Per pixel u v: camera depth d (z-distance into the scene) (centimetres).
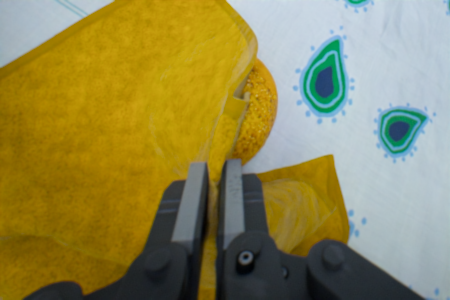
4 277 13.0
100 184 15.2
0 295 12.9
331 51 24.5
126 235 14.7
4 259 13.2
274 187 16.2
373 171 22.3
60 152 15.5
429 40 29.0
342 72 24.2
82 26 18.3
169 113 16.0
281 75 22.2
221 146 9.8
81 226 13.9
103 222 14.4
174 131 15.7
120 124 17.3
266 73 19.4
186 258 6.6
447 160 25.1
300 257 7.3
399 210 22.1
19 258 13.5
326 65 23.9
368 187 21.8
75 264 14.4
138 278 6.1
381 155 23.0
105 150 16.5
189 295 7.1
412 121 25.1
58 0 18.5
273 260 6.7
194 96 16.0
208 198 9.9
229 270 6.4
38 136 15.4
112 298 6.1
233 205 8.4
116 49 18.6
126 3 19.7
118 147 16.8
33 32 17.5
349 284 6.2
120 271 15.0
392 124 24.3
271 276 6.3
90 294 6.2
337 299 5.9
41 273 13.6
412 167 23.7
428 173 24.0
